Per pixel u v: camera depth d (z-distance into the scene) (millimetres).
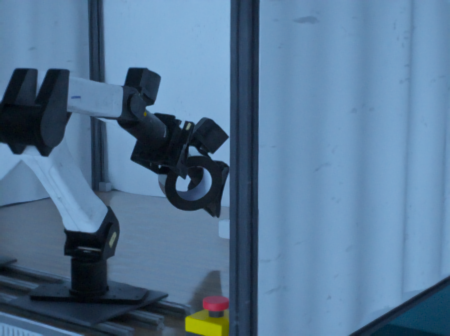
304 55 1209
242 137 1145
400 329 2749
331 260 1332
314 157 1261
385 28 1426
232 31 1134
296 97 1203
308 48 1216
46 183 1371
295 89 1199
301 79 1209
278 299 1202
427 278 1641
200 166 1732
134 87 1572
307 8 1204
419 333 2712
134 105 1516
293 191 1220
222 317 1303
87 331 1388
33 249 1934
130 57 2580
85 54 2639
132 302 1449
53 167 1335
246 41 1123
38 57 2477
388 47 1438
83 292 1458
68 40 2571
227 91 2378
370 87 1402
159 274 1733
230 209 1172
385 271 1508
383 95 1444
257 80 1149
